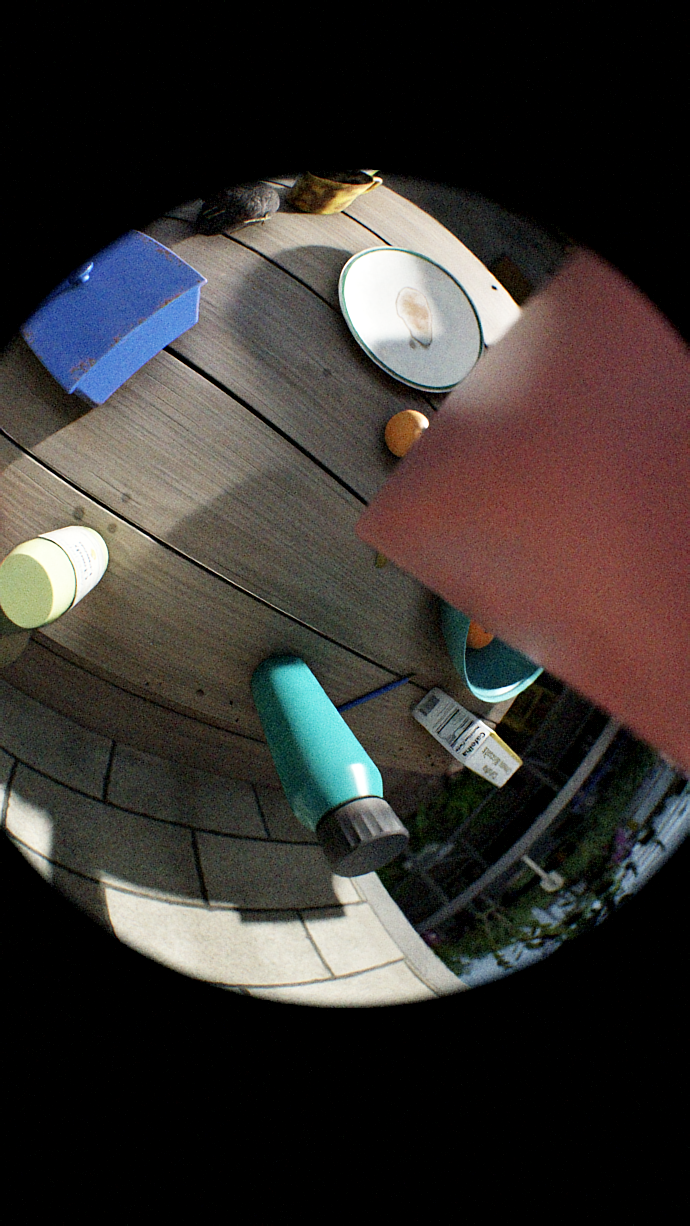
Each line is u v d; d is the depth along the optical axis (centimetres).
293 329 26.0
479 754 37.5
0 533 19.1
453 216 85.9
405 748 49.6
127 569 26.2
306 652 36.7
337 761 20.3
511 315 35.5
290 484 30.8
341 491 33.2
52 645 46.9
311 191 15.5
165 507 26.4
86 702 52.4
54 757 42.1
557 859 227.6
